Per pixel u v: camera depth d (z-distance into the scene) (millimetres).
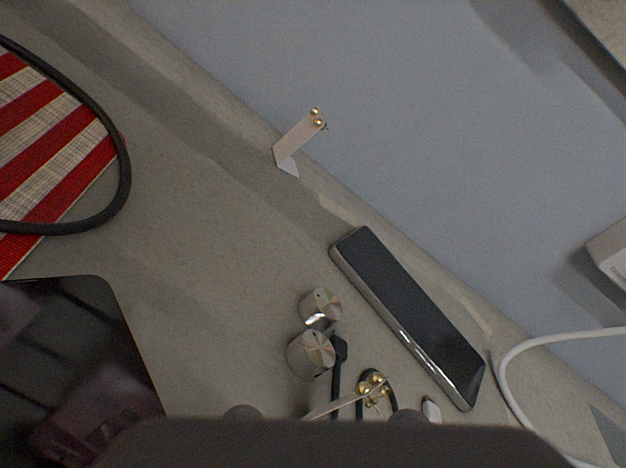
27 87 290
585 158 473
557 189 492
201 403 238
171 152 344
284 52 445
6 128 262
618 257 485
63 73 321
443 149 480
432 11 417
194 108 400
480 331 500
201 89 427
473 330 491
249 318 294
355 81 453
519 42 424
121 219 276
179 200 318
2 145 253
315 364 284
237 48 447
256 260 332
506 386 444
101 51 363
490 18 416
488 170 488
